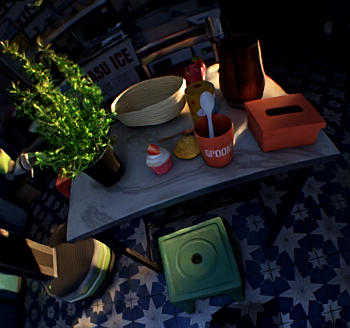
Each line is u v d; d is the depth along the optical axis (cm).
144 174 48.0
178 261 69.2
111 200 51.3
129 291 127.4
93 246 116.1
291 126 25.5
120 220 49.2
